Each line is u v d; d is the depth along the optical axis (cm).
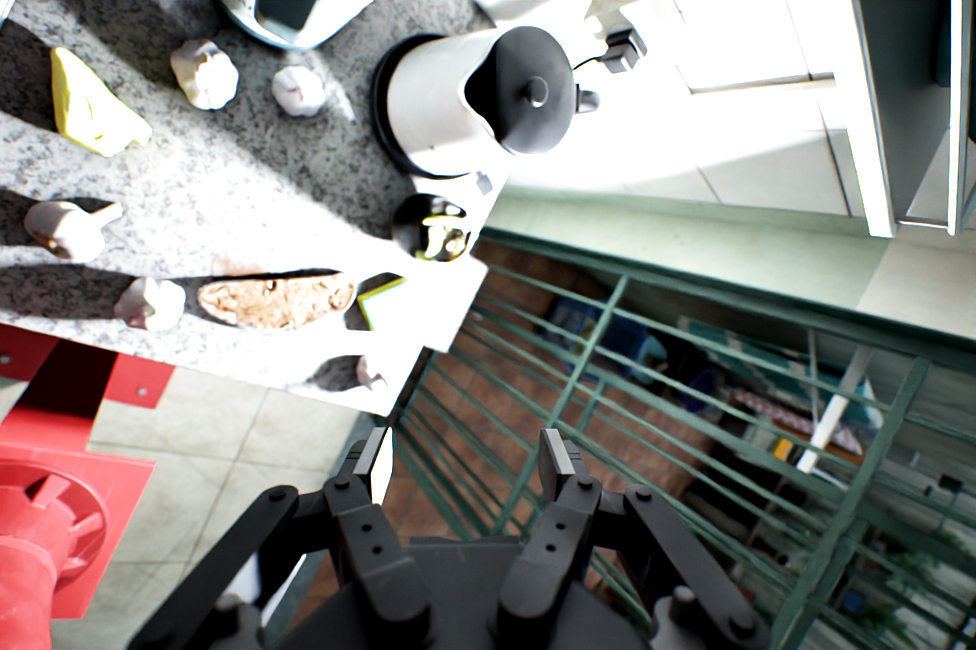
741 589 315.2
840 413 98.4
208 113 43.8
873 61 18.1
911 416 58.5
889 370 119.4
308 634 8.7
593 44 52.8
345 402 63.4
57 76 35.0
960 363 56.1
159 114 41.6
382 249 59.3
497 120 39.6
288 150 49.1
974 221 48.8
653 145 68.4
